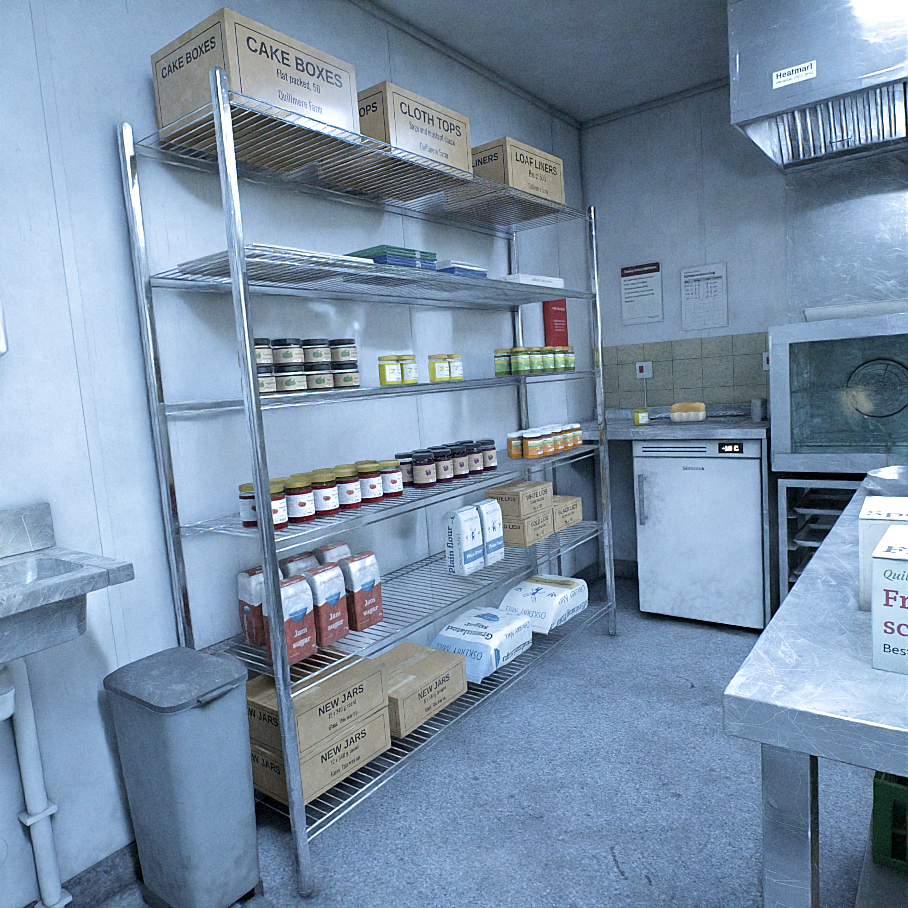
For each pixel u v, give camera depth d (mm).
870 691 555
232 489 1891
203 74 1504
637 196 3471
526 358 2503
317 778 1694
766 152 2700
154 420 1670
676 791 1859
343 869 1654
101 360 1598
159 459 1681
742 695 567
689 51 2844
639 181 3454
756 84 2267
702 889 1504
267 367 1552
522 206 2544
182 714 1384
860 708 529
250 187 1931
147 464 1691
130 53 1645
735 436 2720
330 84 1681
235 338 1895
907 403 2758
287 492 1632
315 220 2127
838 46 2114
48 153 1499
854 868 1528
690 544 2942
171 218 1737
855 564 887
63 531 1532
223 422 1866
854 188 2898
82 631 1287
